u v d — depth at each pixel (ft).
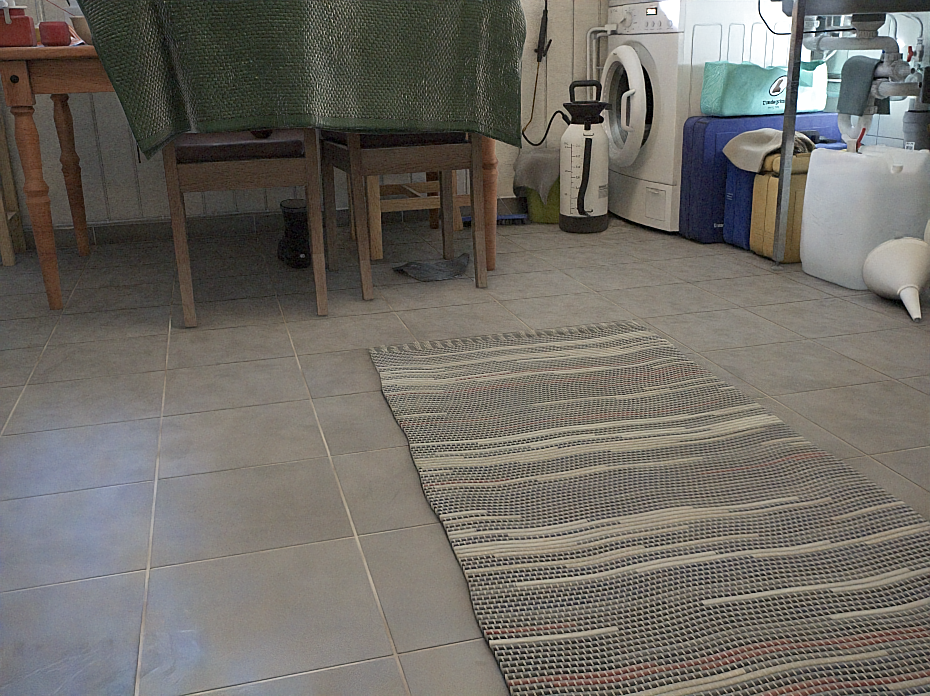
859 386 6.361
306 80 7.482
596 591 4.047
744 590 4.027
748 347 7.216
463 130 8.484
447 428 5.778
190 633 3.868
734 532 4.498
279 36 7.377
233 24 7.309
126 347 7.632
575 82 11.304
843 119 9.722
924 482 4.988
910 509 4.643
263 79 7.479
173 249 11.348
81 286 9.667
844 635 3.711
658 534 4.498
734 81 10.239
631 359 6.956
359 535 4.611
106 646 3.800
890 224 8.507
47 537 4.668
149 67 7.249
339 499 4.973
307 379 6.783
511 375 6.694
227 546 4.534
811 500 4.785
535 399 6.234
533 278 9.495
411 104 8.184
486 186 9.546
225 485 5.169
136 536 4.653
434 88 8.282
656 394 6.254
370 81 7.959
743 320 7.902
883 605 3.898
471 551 4.364
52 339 7.899
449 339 7.622
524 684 3.454
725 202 10.636
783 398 6.187
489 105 8.511
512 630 3.771
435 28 8.102
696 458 5.295
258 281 9.678
